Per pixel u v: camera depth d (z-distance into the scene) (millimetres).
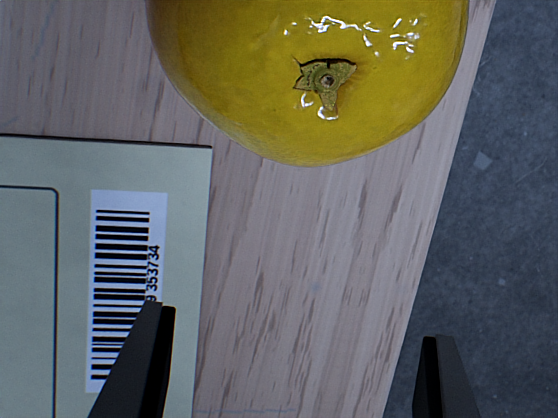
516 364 1502
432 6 316
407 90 322
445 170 419
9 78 379
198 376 445
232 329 437
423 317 1446
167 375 206
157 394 191
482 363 1493
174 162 400
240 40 305
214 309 432
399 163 415
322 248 427
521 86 1317
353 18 305
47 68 379
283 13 302
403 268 436
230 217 415
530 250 1423
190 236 414
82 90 385
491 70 1302
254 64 308
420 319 1446
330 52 309
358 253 430
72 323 424
